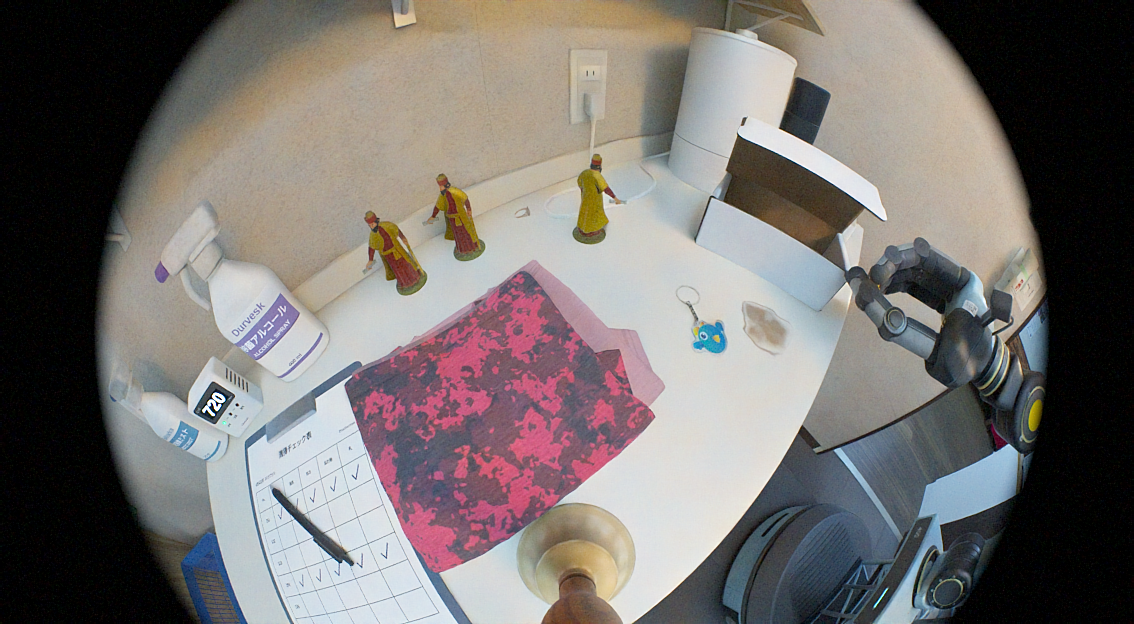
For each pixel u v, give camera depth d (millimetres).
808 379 220
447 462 169
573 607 52
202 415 112
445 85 213
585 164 411
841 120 330
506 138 313
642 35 273
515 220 351
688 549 152
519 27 197
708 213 283
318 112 142
